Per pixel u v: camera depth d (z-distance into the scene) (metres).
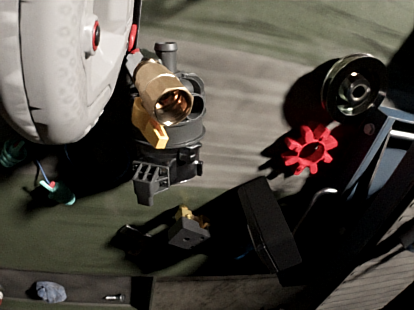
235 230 0.480
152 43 0.277
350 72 0.300
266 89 0.329
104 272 0.501
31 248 0.434
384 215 0.324
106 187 0.380
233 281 1.674
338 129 0.382
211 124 0.346
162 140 0.201
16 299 0.609
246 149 0.378
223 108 0.335
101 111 0.188
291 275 0.536
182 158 0.271
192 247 0.391
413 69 0.342
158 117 0.191
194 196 0.415
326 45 0.306
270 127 0.362
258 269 0.575
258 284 1.754
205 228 0.395
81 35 0.114
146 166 0.262
